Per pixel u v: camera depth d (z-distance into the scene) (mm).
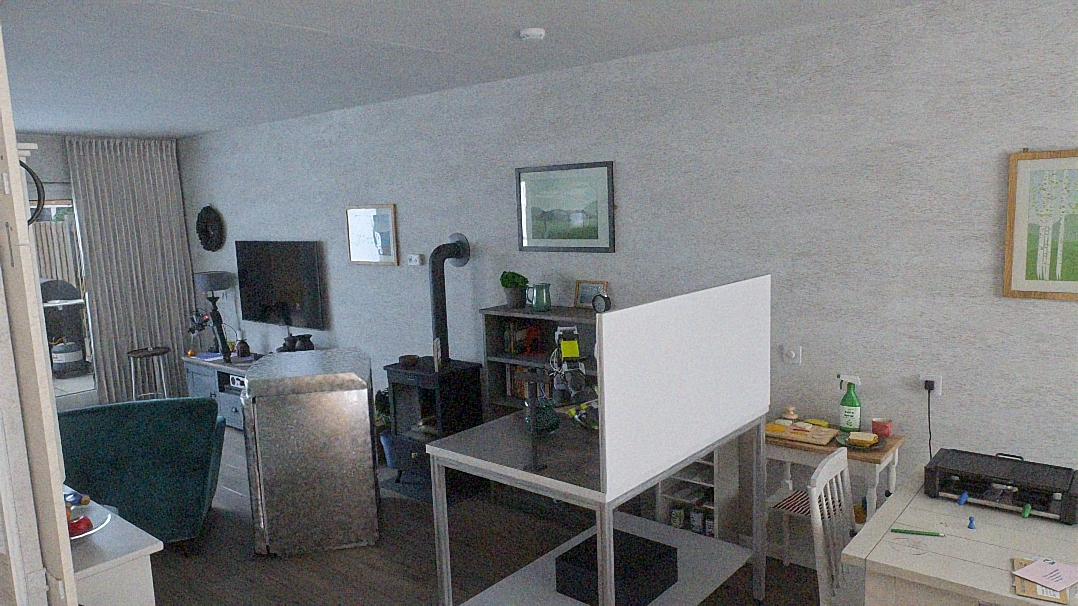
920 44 3039
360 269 5626
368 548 4017
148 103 4876
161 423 3793
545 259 4455
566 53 3755
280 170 6141
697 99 3695
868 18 3150
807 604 3307
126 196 6903
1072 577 1993
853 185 3277
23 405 1453
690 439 2691
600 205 4139
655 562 2960
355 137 5457
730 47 3552
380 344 5590
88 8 2624
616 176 4058
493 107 4561
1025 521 2347
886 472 3348
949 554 2156
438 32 3192
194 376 6653
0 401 1419
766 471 3720
